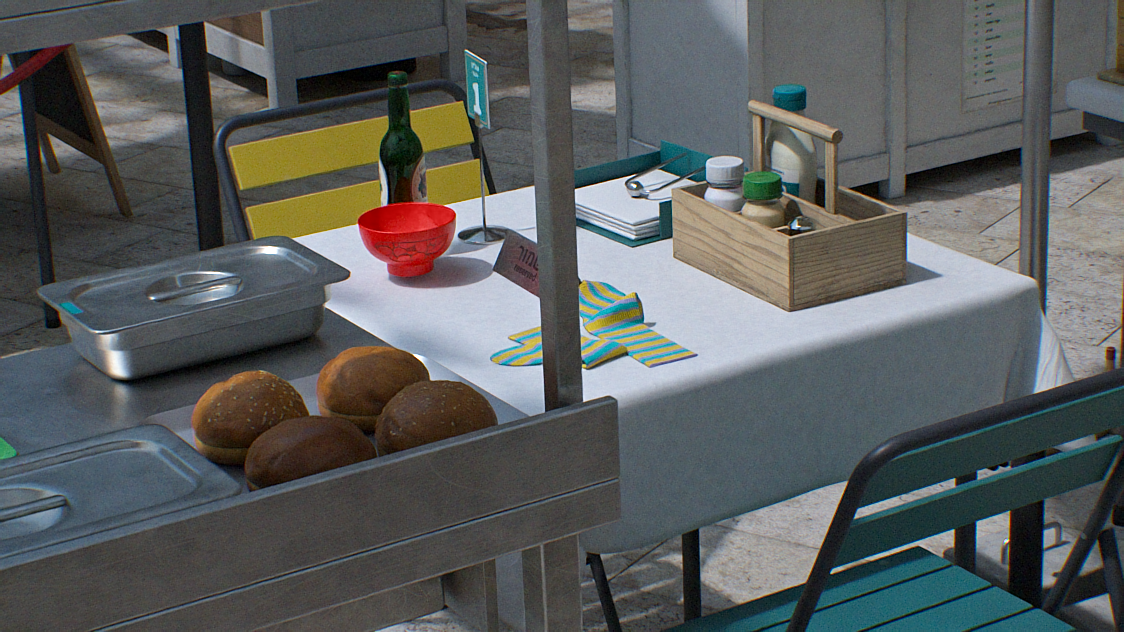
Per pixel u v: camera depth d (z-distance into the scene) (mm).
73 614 1812
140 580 1834
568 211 1980
